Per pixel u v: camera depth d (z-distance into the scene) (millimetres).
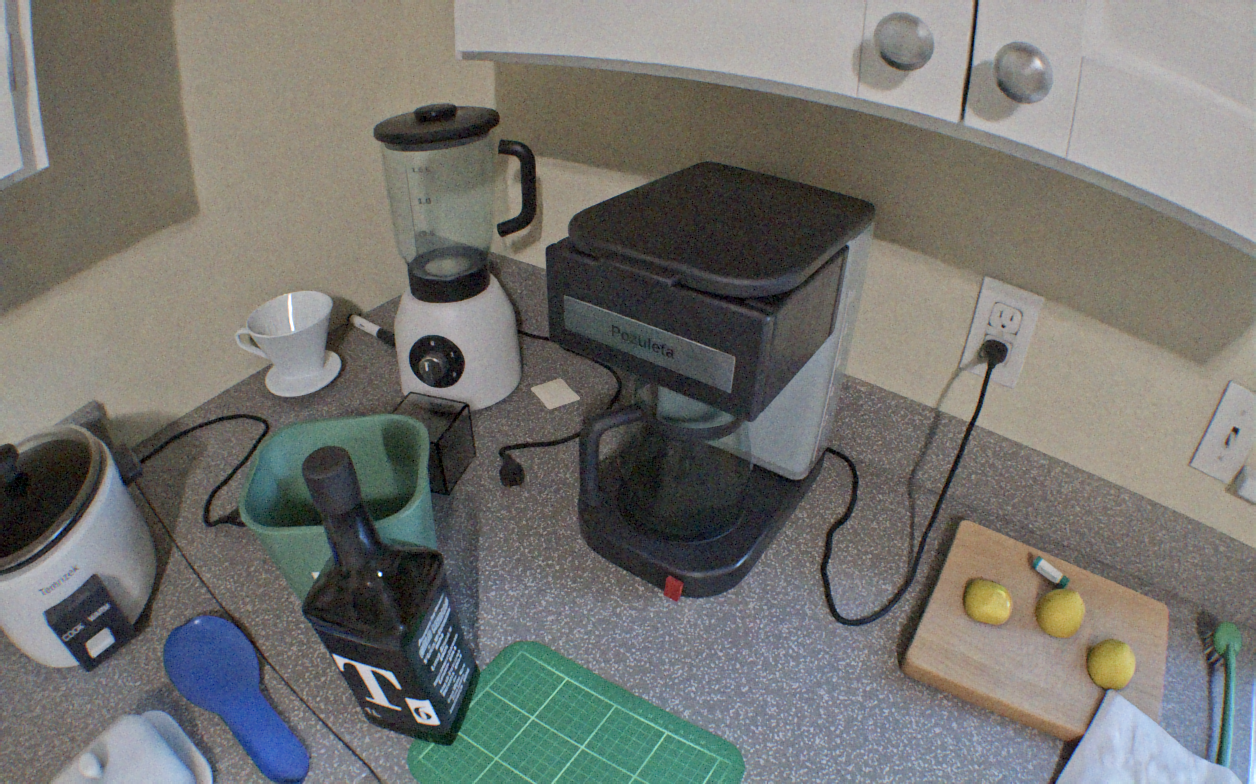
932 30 283
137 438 780
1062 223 546
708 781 473
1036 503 675
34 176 521
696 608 624
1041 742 471
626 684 553
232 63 706
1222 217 227
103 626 466
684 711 531
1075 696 484
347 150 934
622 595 636
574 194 897
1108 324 557
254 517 504
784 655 578
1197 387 512
